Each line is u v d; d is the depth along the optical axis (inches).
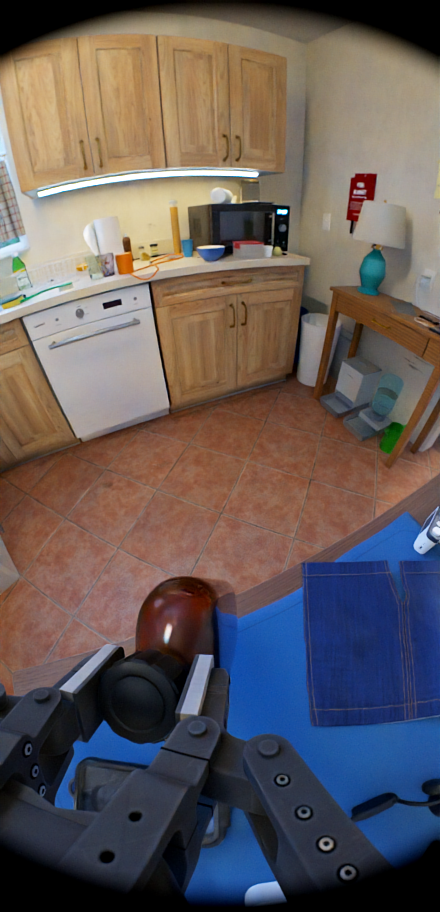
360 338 66.13
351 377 64.61
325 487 54.02
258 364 69.68
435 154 27.13
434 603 11.89
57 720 2.12
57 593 40.17
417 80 19.47
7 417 49.65
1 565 37.34
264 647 11.70
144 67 22.55
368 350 65.19
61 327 43.10
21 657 32.15
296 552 45.02
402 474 55.17
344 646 11.16
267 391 77.16
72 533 48.28
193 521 49.99
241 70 26.63
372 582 13.37
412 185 34.61
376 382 65.01
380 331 46.54
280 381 80.52
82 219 47.18
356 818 5.31
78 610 38.45
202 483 55.90
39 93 20.03
